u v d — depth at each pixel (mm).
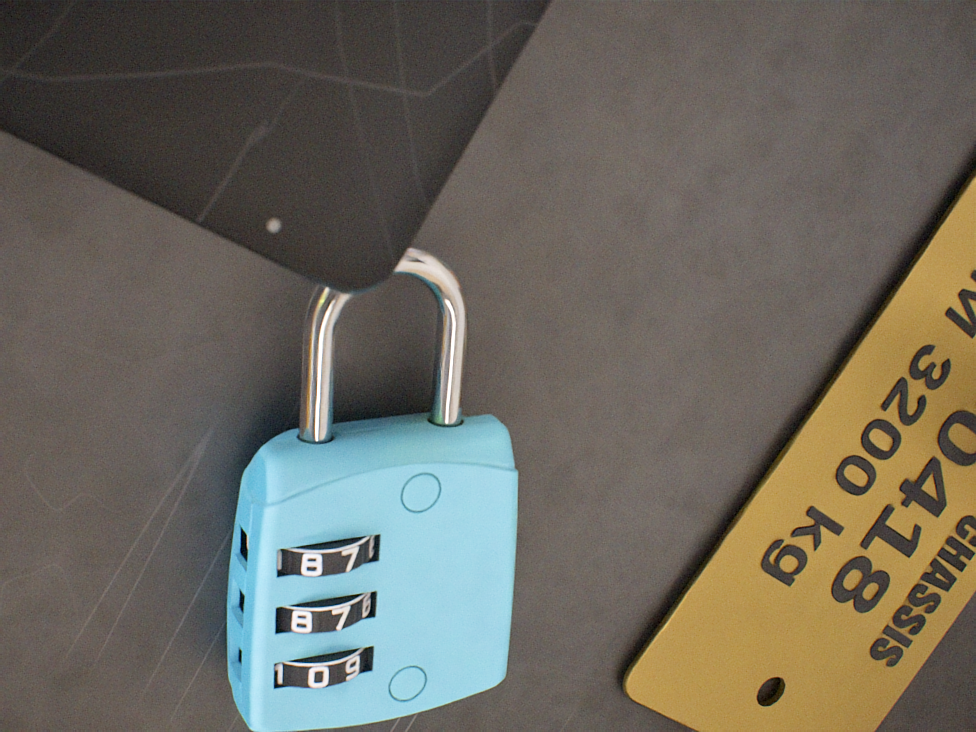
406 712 191
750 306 208
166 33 117
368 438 179
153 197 121
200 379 179
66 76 115
